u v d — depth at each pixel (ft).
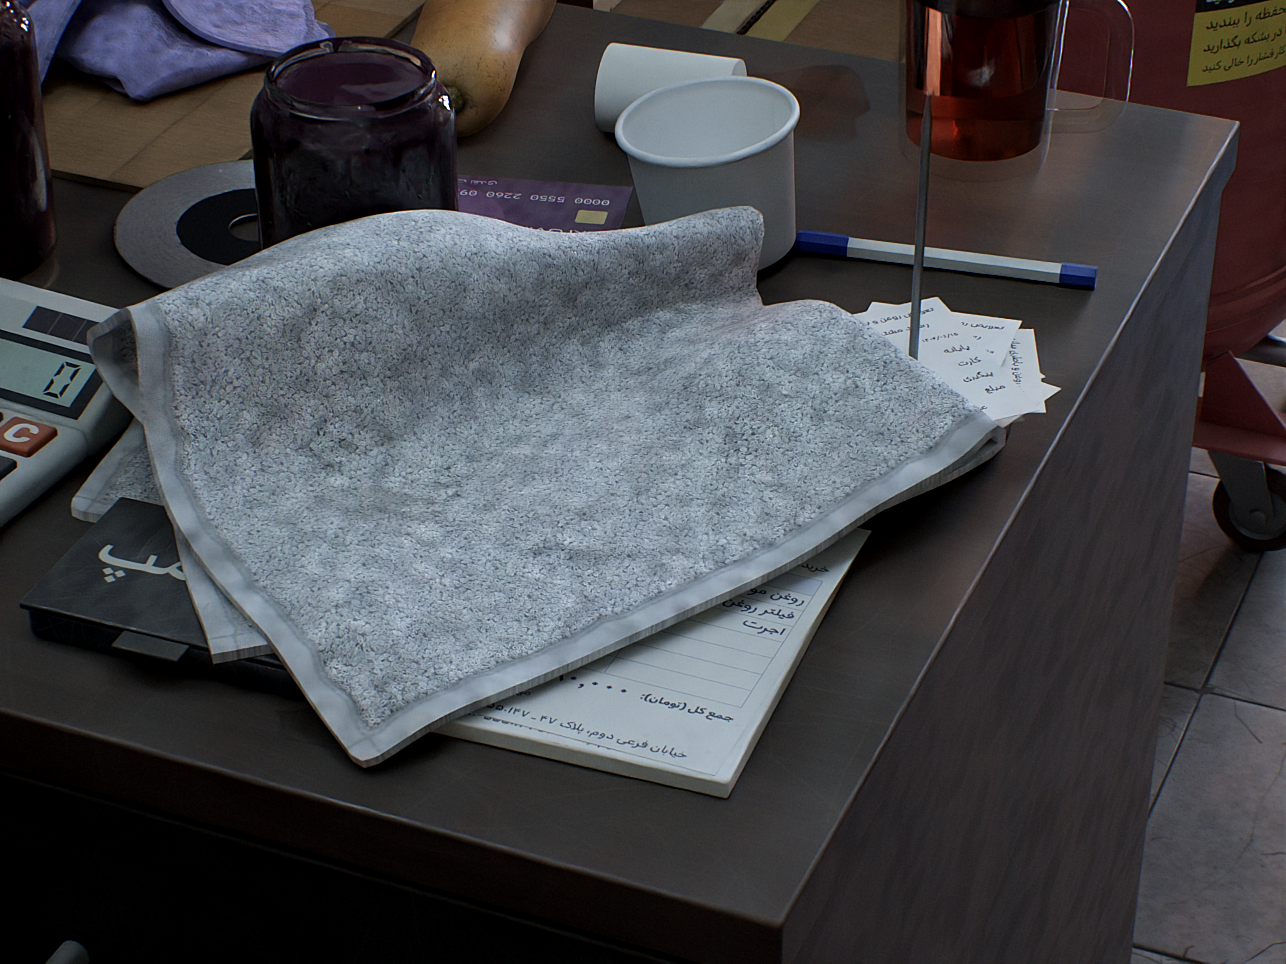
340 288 3.332
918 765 3.277
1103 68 6.824
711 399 3.434
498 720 3.051
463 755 3.039
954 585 3.295
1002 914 3.930
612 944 2.937
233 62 4.334
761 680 3.107
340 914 3.066
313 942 3.104
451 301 3.409
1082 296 3.842
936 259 3.886
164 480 3.247
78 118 4.246
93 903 3.212
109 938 3.232
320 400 3.342
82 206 4.048
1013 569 3.526
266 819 3.028
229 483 3.275
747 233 3.695
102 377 3.448
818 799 2.980
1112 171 4.139
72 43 4.310
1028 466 3.500
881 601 3.269
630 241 3.574
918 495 3.447
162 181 4.068
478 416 3.465
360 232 3.410
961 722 3.438
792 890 2.864
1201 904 6.377
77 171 4.107
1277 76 6.966
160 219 3.982
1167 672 7.075
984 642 3.462
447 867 2.959
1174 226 4.003
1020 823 3.911
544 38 4.508
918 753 3.265
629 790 2.992
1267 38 6.884
